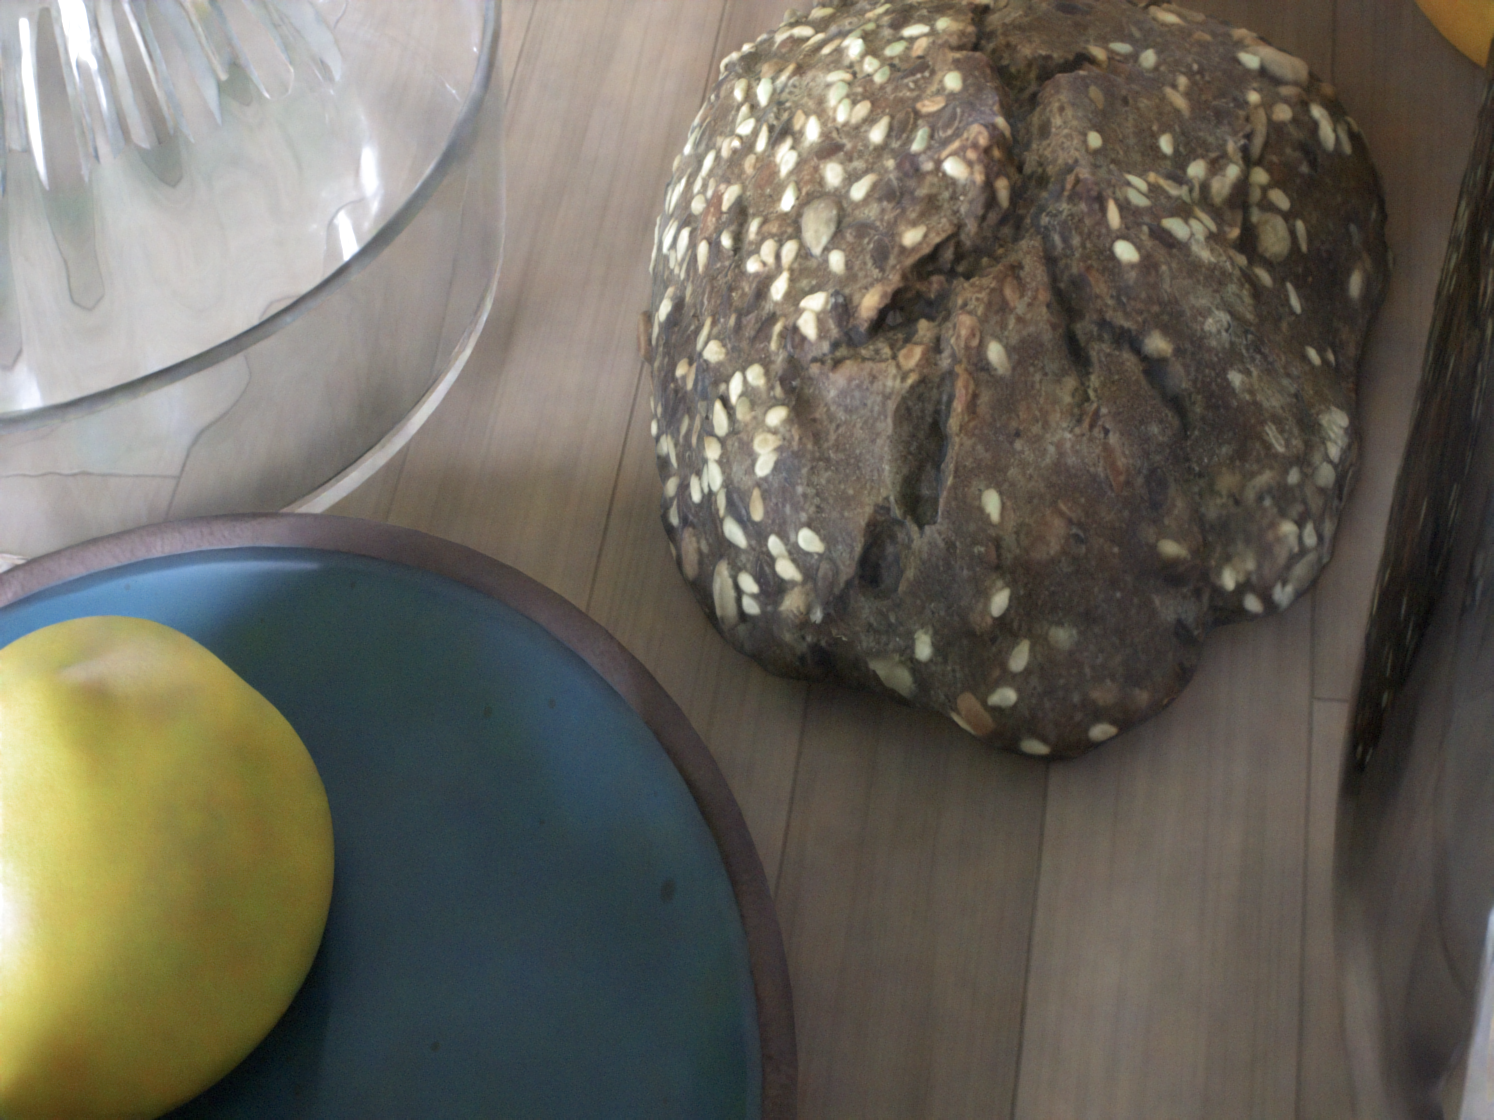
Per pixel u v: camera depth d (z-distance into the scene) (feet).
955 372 1.145
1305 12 1.436
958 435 1.140
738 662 1.230
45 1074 1.057
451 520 1.305
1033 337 1.155
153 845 1.043
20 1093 1.064
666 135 1.447
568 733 1.160
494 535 1.295
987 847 1.153
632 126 1.455
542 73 1.491
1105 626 1.144
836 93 1.232
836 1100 1.091
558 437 1.328
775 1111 1.014
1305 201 1.251
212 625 1.227
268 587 1.224
